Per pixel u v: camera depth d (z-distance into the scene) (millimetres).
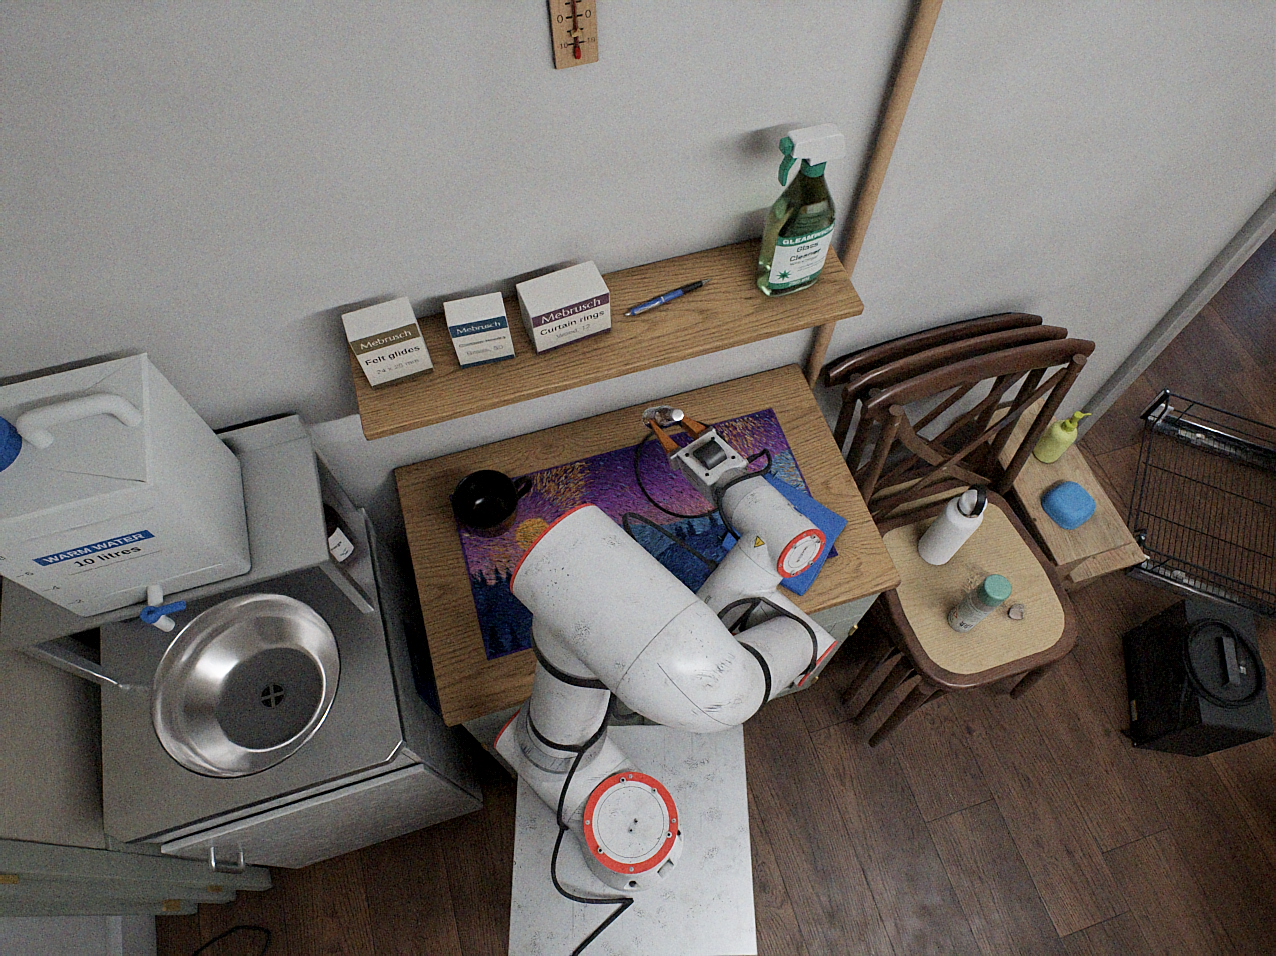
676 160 1084
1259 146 1470
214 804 1262
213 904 1961
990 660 1704
